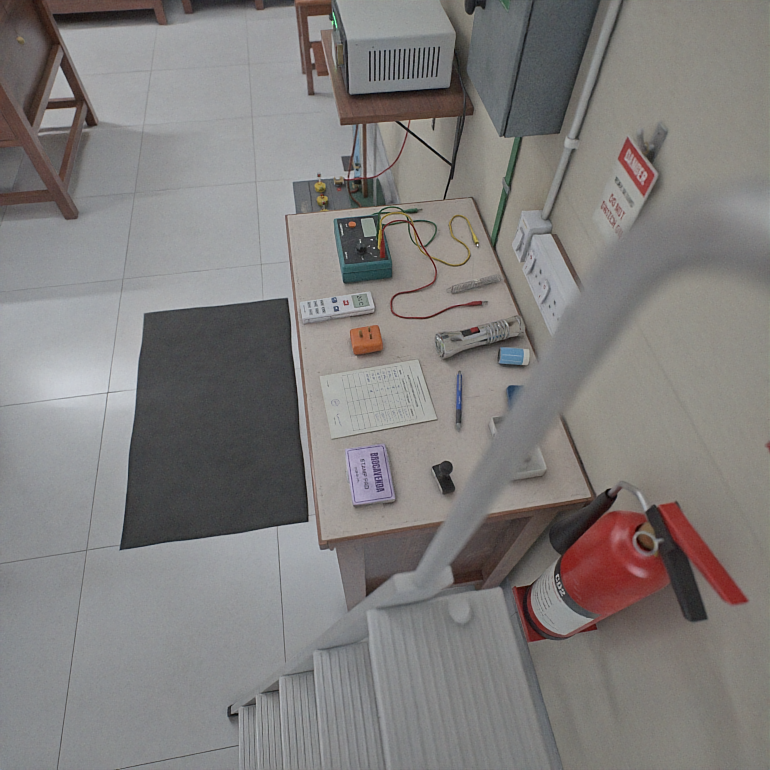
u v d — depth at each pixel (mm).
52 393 2027
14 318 2225
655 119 683
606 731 1061
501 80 880
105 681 1507
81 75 3294
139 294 2311
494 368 1121
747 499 613
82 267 2393
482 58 951
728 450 632
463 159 1490
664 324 719
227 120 3051
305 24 2891
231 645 1563
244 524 1759
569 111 891
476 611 593
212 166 2814
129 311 2257
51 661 1532
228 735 1443
